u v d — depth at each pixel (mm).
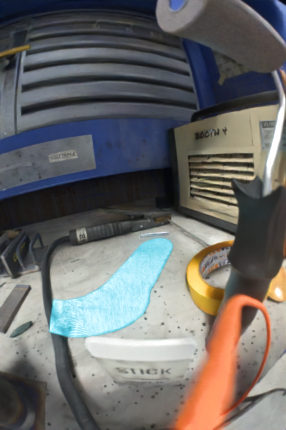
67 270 263
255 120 178
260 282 62
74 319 157
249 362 74
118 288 208
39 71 261
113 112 377
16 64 214
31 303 182
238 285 73
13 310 155
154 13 260
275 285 129
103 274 246
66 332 134
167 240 326
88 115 356
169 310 163
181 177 415
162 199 578
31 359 98
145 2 200
